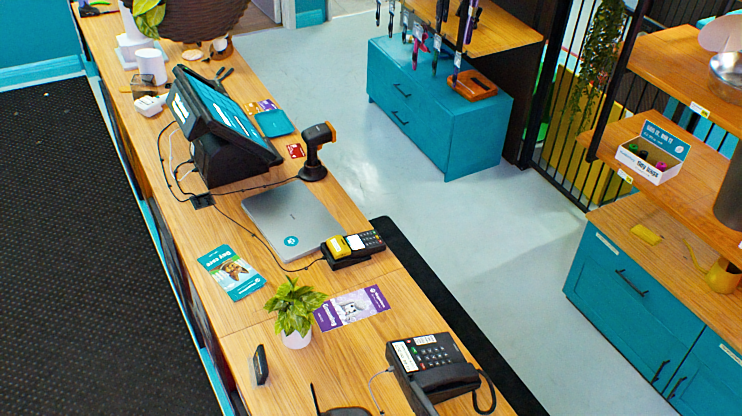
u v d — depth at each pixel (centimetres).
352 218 203.0
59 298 290.1
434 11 330.0
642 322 258.6
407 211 347.1
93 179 353.1
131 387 258.2
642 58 220.1
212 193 208.5
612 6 206.4
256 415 150.2
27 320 280.1
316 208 202.6
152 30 119.7
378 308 176.0
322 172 217.0
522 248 330.2
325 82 443.3
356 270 186.3
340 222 201.3
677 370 250.1
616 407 263.1
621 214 266.1
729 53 210.5
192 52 273.8
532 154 373.3
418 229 336.9
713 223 216.3
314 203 204.4
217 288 178.5
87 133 384.5
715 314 227.8
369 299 178.2
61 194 342.5
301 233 193.8
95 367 264.2
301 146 230.0
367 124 407.5
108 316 284.0
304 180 215.0
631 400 266.0
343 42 488.6
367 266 187.8
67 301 289.0
